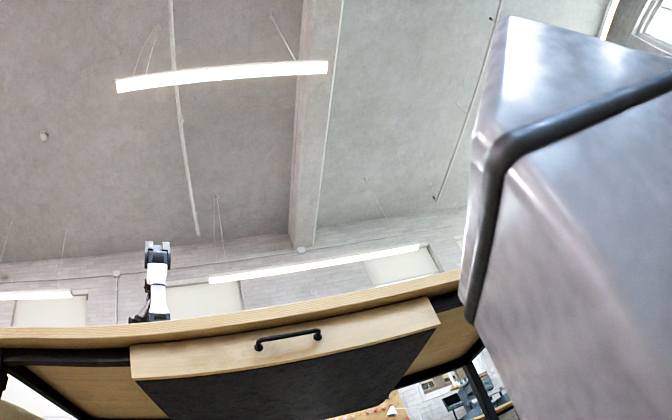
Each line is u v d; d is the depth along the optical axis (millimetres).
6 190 3767
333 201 5592
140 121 3907
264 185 5038
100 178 4209
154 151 4217
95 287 4624
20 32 2690
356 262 5478
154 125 3997
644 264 206
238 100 4112
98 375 905
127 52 3341
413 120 4972
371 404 1360
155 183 4517
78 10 2828
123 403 1082
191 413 987
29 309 4137
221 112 4150
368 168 5340
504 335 421
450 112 5043
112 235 4855
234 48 3692
